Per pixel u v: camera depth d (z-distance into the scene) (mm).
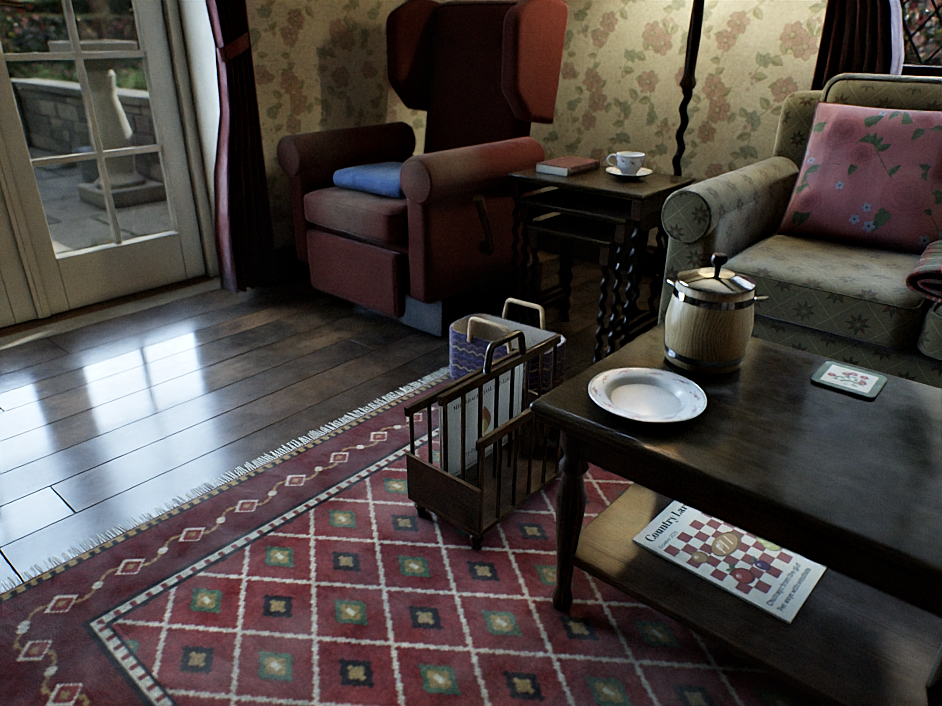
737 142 2566
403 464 1671
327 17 2707
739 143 2562
